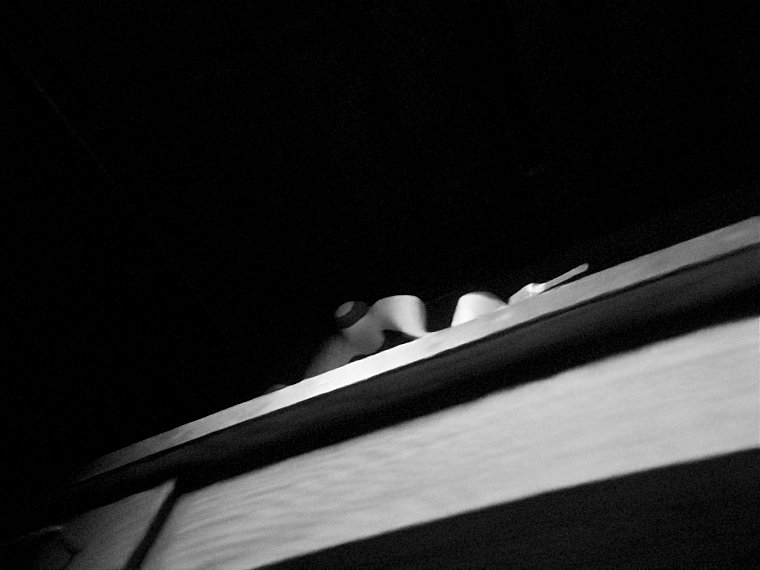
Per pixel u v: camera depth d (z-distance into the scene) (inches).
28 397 144.15
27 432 141.29
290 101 85.86
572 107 93.27
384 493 11.73
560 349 13.77
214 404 154.92
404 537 10.65
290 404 15.45
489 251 99.79
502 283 77.06
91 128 99.29
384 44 88.70
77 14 88.69
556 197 102.95
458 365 14.22
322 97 93.98
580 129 95.36
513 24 86.43
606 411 10.87
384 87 87.90
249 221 108.62
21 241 128.63
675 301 12.77
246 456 16.65
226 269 113.87
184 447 16.62
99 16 88.66
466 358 14.07
